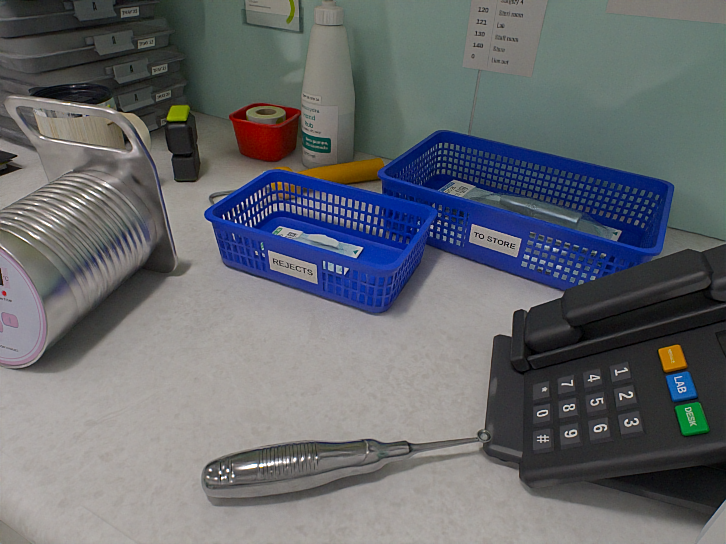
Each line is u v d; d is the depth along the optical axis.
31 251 0.352
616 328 0.364
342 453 0.307
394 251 0.537
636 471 0.280
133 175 0.429
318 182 0.543
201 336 0.421
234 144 0.767
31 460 0.322
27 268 0.345
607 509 0.312
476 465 0.333
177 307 0.450
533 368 0.380
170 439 0.339
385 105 0.706
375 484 0.319
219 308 0.452
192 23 0.791
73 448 0.330
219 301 0.460
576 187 0.599
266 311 0.451
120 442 0.335
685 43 0.518
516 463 0.336
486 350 0.423
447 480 0.323
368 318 0.450
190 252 0.523
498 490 0.319
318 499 0.309
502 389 0.370
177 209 0.595
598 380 0.332
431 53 0.642
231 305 0.456
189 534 0.288
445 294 0.484
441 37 0.627
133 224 0.425
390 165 0.554
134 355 0.400
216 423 0.351
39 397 0.363
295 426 0.352
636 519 0.308
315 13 0.610
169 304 0.453
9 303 0.361
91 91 0.613
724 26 0.498
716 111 0.534
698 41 0.513
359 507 0.306
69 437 0.337
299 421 0.356
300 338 0.425
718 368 0.293
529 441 0.328
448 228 0.524
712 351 0.304
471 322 0.451
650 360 0.324
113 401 0.363
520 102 0.621
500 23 0.586
